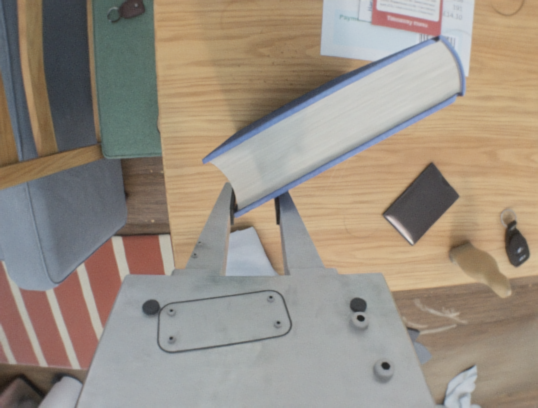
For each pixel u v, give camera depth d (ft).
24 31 1.474
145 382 0.268
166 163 1.361
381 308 0.350
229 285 0.377
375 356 0.298
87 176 2.581
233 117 1.316
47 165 1.681
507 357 4.874
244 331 0.323
